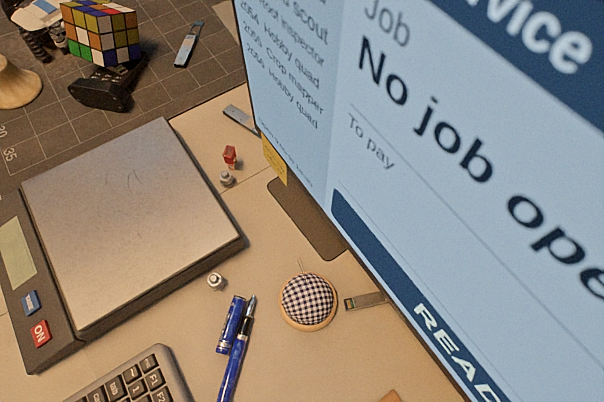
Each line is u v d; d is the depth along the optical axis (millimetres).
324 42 205
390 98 180
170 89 613
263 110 364
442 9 128
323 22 195
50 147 561
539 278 155
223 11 700
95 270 436
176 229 459
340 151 260
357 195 274
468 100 139
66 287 427
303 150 324
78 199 479
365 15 164
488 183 152
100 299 420
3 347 436
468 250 188
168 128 530
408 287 279
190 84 617
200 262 448
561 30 100
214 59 644
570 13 96
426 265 236
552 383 185
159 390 391
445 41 134
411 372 420
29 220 476
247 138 571
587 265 131
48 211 471
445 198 183
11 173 540
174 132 538
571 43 99
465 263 197
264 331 442
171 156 509
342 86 212
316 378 418
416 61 152
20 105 594
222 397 397
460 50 131
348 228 327
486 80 128
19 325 429
